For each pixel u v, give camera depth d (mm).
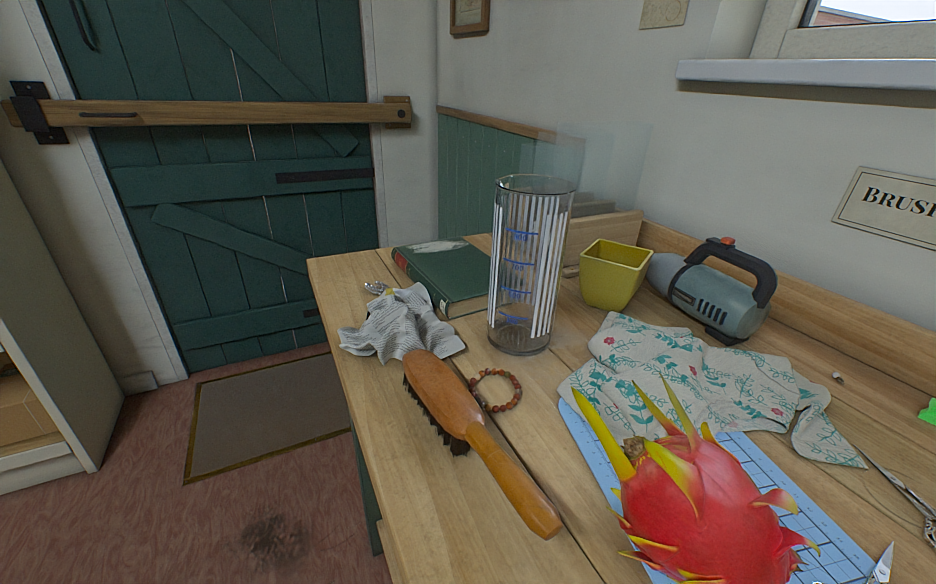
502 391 450
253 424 1508
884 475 371
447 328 526
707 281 554
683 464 253
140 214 1401
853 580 289
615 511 296
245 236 1569
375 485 359
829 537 316
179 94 1305
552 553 300
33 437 1235
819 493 354
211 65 1308
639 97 794
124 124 1211
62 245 1324
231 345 1759
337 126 1542
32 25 1086
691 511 249
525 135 1130
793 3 640
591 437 394
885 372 506
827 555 304
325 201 1665
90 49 1168
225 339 1714
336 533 1175
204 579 1057
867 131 506
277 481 1313
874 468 380
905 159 481
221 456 1381
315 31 1393
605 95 869
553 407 432
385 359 480
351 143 1592
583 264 584
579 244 709
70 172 1252
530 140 1123
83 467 1309
